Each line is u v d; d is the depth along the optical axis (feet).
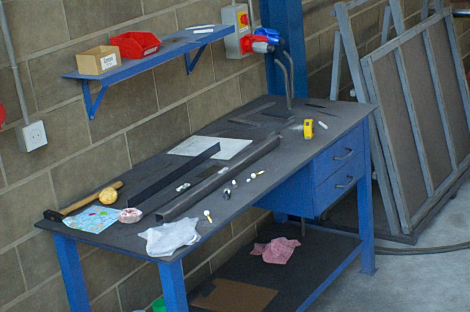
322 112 10.640
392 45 12.297
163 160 9.630
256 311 9.962
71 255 8.408
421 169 13.155
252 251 11.527
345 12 11.467
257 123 10.442
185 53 10.209
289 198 10.028
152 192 8.606
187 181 8.819
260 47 10.697
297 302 10.067
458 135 14.594
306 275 10.688
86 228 7.981
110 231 7.861
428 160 13.413
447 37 14.494
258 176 8.776
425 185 13.232
